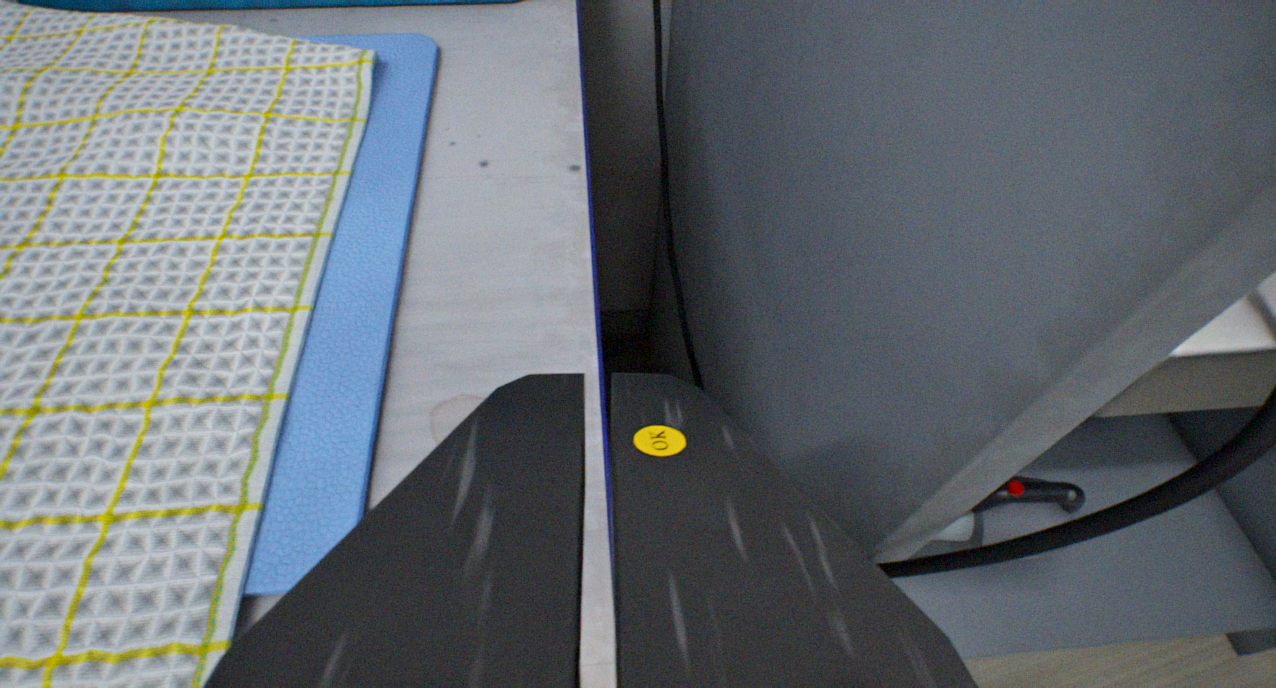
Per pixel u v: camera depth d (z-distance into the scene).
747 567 0.073
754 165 0.382
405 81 0.327
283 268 0.247
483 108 0.323
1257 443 0.138
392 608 0.066
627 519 0.079
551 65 0.348
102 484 0.194
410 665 0.060
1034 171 0.144
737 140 0.419
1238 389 0.150
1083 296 0.132
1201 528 0.863
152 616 0.173
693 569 0.072
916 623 0.066
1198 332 0.137
